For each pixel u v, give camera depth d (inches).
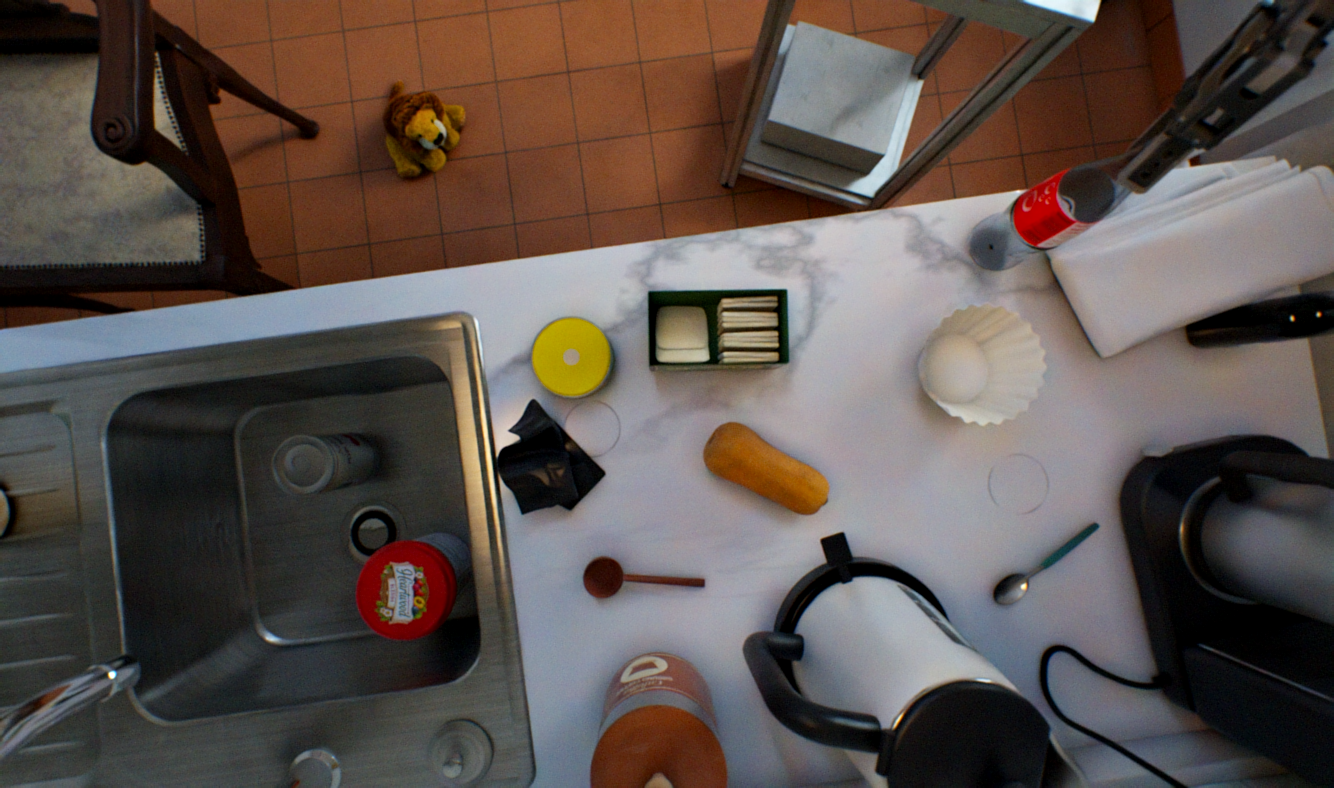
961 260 23.64
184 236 41.64
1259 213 20.94
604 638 23.09
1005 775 14.29
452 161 60.19
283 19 60.74
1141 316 21.74
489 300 23.58
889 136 50.20
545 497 21.94
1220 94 12.89
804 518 23.26
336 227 59.94
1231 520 20.30
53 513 23.43
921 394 23.44
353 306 23.58
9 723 12.60
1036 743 14.41
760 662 17.98
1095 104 60.39
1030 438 23.38
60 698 13.60
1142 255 21.77
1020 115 60.35
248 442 29.86
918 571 23.18
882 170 54.13
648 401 23.43
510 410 23.42
